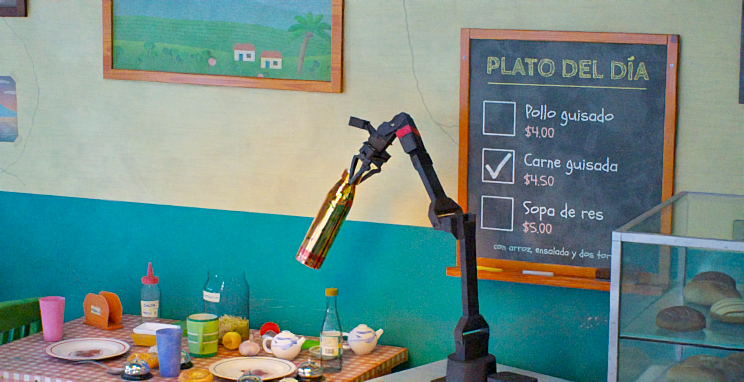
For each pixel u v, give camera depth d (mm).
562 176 4273
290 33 4553
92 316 4748
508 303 4401
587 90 4210
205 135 4723
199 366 4303
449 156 4411
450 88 4380
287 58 4569
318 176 4587
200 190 4757
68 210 4965
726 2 4038
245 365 4289
